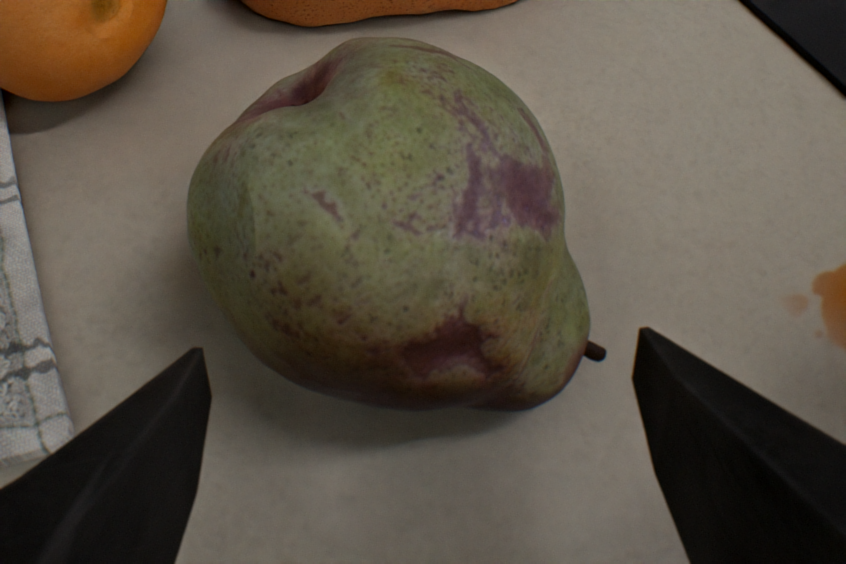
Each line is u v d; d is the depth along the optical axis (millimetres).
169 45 247
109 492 69
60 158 205
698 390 78
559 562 116
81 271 174
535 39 247
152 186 197
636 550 116
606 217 185
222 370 153
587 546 118
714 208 185
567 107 220
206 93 228
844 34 238
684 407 79
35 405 140
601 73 232
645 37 246
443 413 144
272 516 126
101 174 201
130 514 72
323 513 127
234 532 123
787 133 206
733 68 231
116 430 79
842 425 130
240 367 154
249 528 124
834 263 166
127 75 234
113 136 213
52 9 188
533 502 127
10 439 133
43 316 160
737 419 70
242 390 150
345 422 143
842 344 146
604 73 232
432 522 125
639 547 116
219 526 124
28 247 176
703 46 241
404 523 125
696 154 202
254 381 151
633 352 153
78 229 185
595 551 117
